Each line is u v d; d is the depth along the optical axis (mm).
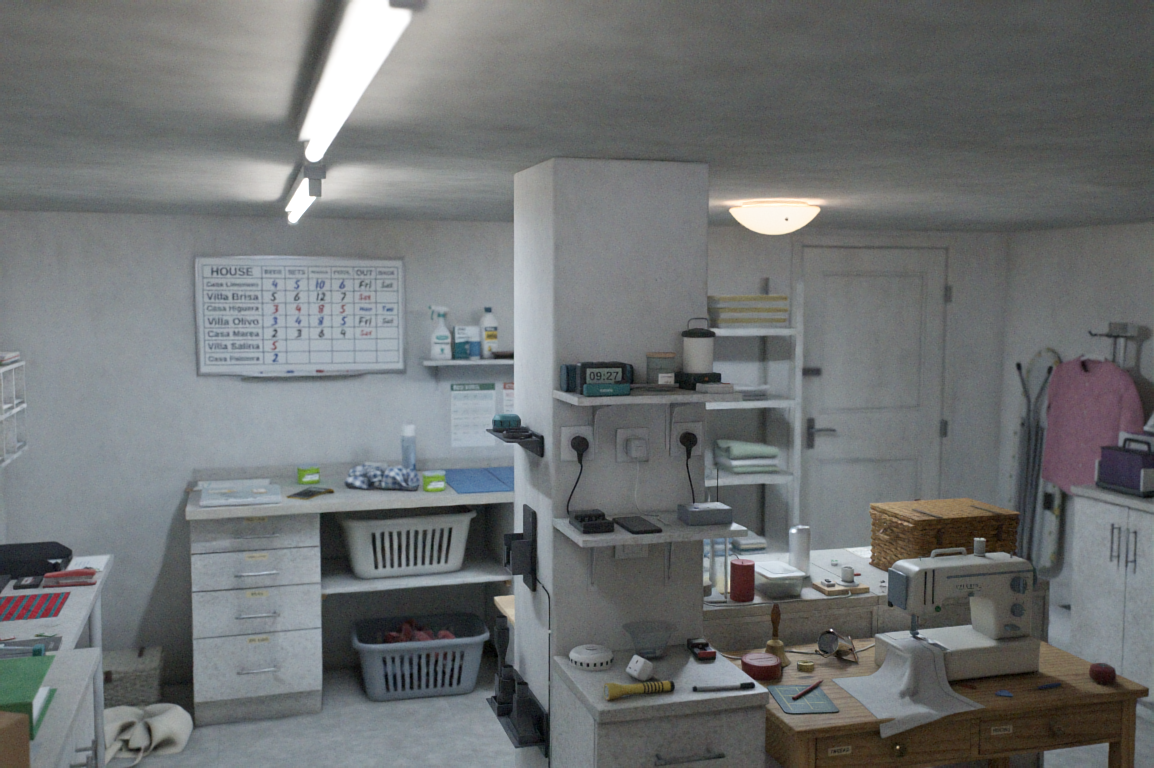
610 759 2366
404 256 5014
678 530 2517
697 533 2500
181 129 2185
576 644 2693
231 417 4850
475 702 4651
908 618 3271
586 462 2663
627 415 2684
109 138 2325
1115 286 5236
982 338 5956
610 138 2281
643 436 2691
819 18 1272
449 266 5078
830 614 3184
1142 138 2275
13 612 3200
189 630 4872
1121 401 4953
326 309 4918
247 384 4859
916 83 1670
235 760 4081
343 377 4978
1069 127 2121
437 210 4391
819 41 1389
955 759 2644
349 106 1447
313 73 1607
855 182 3198
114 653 4668
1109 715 2766
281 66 1559
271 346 4862
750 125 2096
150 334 4726
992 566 2833
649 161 2651
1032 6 1220
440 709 4573
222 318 4792
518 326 2936
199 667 4315
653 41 1390
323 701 4660
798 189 3423
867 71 1579
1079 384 5171
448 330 5101
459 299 5104
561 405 2632
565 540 2663
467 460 5159
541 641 2774
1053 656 3001
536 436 2744
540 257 2706
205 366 4788
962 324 5912
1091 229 5374
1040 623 3412
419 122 2073
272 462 4917
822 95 1773
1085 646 4754
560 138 2283
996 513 3407
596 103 1853
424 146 2421
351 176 3077
